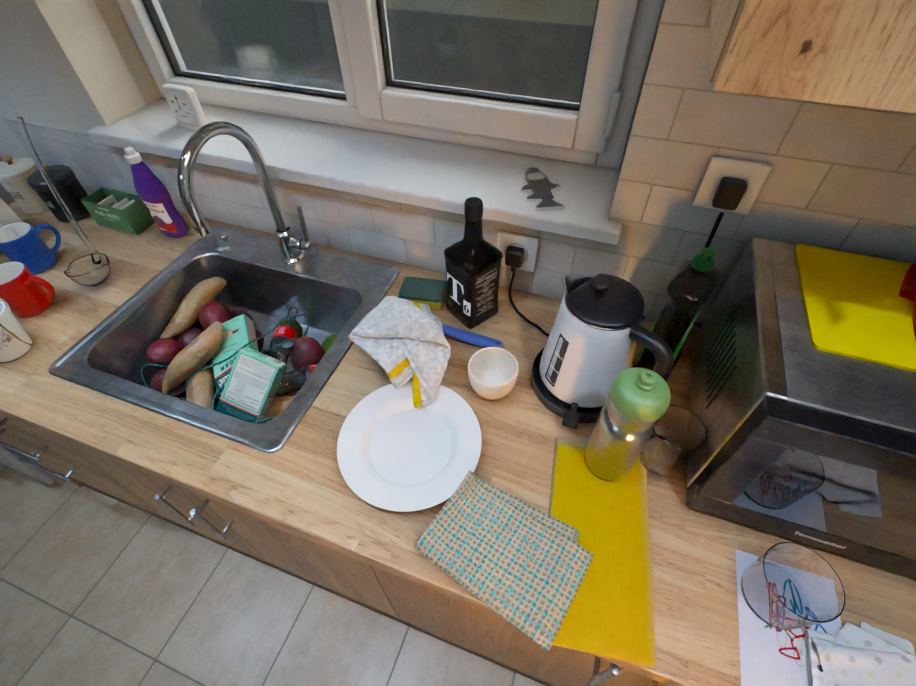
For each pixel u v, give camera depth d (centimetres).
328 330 119.2
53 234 120.8
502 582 63.7
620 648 59.2
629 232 84.4
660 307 93.9
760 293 63.6
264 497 73.4
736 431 58.1
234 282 119.5
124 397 86.0
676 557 66.6
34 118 120.5
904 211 66.9
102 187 121.9
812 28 33.0
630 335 69.0
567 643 59.7
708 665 58.2
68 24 100.4
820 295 62.6
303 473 75.9
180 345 106.6
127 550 155.3
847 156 64.6
